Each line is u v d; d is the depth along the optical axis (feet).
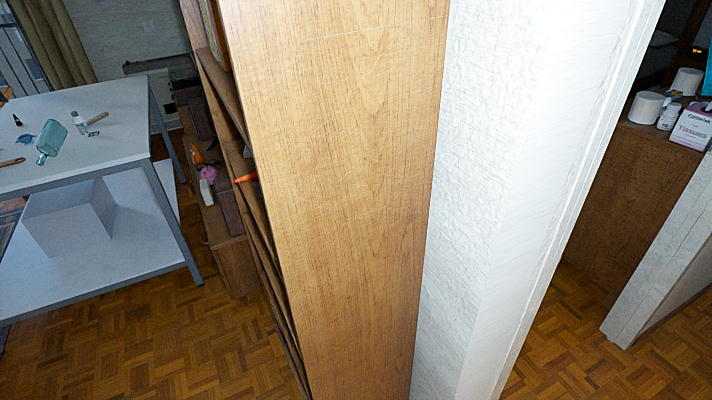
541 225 1.945
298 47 1.363
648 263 4.608
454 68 1.716
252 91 1.373
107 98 6.764
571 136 1.622
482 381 2.941
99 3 9.155
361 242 2.109
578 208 2.006
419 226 2.276
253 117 1.428
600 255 5.698
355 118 1.644
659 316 5.251
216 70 2.677
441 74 1.729
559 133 1.566
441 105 1.890
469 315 2.266
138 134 5.434
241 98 1.369
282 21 1.289
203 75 3.378
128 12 9.528
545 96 1.392
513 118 1.490
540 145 1.549
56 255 6.362
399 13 1.471
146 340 5.811
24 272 6.080
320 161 1.682
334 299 2.280
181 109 8.172
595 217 5.583
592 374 5.055
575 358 5.256
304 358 2.480
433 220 2.315
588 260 5.927
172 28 10.175
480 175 1.781
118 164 4.883
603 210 5.428
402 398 3.661
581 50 1.346
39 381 5.305
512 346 2.758
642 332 5.279
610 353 5.284
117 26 9.579
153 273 6.069
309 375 2.626
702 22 10.387
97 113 6.192
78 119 5.377
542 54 1.283
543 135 1.520
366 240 2.120
